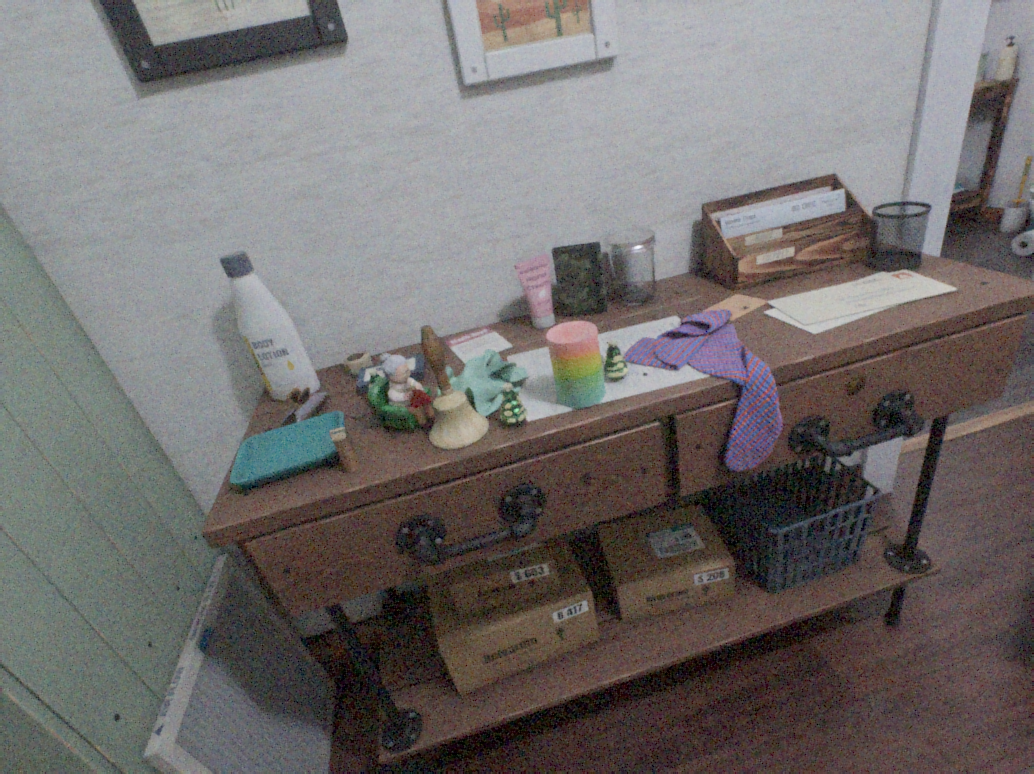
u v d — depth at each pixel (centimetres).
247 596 112.4
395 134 86.3
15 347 74.0
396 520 69.4
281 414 87.5
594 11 83.0
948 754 98.9
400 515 69.2
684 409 72.1
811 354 73.2
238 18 74.7
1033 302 77.3
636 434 71.7
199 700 88.7
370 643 135.5
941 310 76.9
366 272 95.1
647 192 99.8
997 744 98.9
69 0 70.8
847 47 95.8
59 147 77.6
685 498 138.8
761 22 90.8
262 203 86.6
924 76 100.5
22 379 73.7
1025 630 115.1
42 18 71.0
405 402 74.1
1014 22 275.4
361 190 88.9
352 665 137.7
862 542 109.3
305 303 95.2
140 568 86.2
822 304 84.3
